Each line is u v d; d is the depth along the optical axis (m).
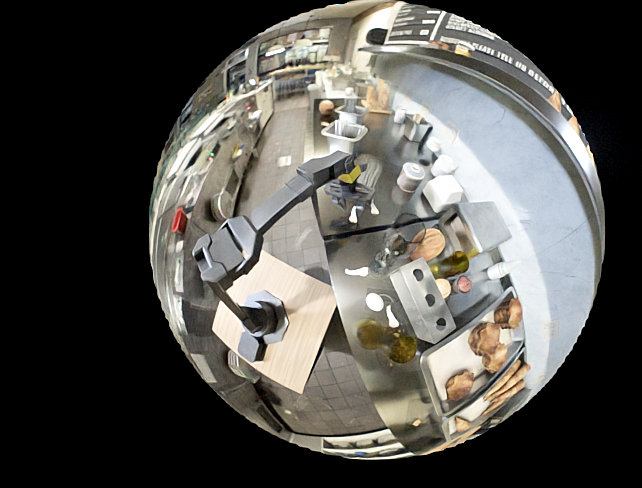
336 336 1.049
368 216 0.554
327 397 0.736
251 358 0.282
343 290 0.419
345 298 0.410
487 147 0.540
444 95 0.641
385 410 0.247
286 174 1.699
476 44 0.217
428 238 0.476
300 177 0.264
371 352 0.348
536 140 0.296
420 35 0.461
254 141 1.699
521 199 0.449
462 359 0.360
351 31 1.767
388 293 0.441
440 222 0.586
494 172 0.548
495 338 0.344
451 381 0.291
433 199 0.624
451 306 0.455
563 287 0.249
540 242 0.383
